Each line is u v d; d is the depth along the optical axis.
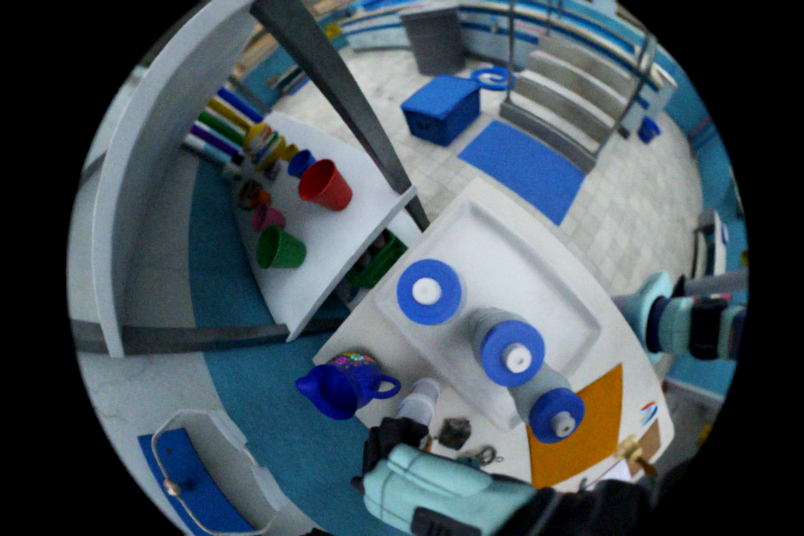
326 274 0.361
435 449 0.290
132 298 0.090
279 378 0.292
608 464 0.138
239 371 0.230
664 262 0.639
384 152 0.233
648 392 0.150
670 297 0.195
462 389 0.276
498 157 1.180
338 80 0.117
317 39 0.069
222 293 0.311
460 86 1.009
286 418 0.233
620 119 0.415
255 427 0.176
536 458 0.217
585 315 0.239
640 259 0.756
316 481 0.164
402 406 0.229
